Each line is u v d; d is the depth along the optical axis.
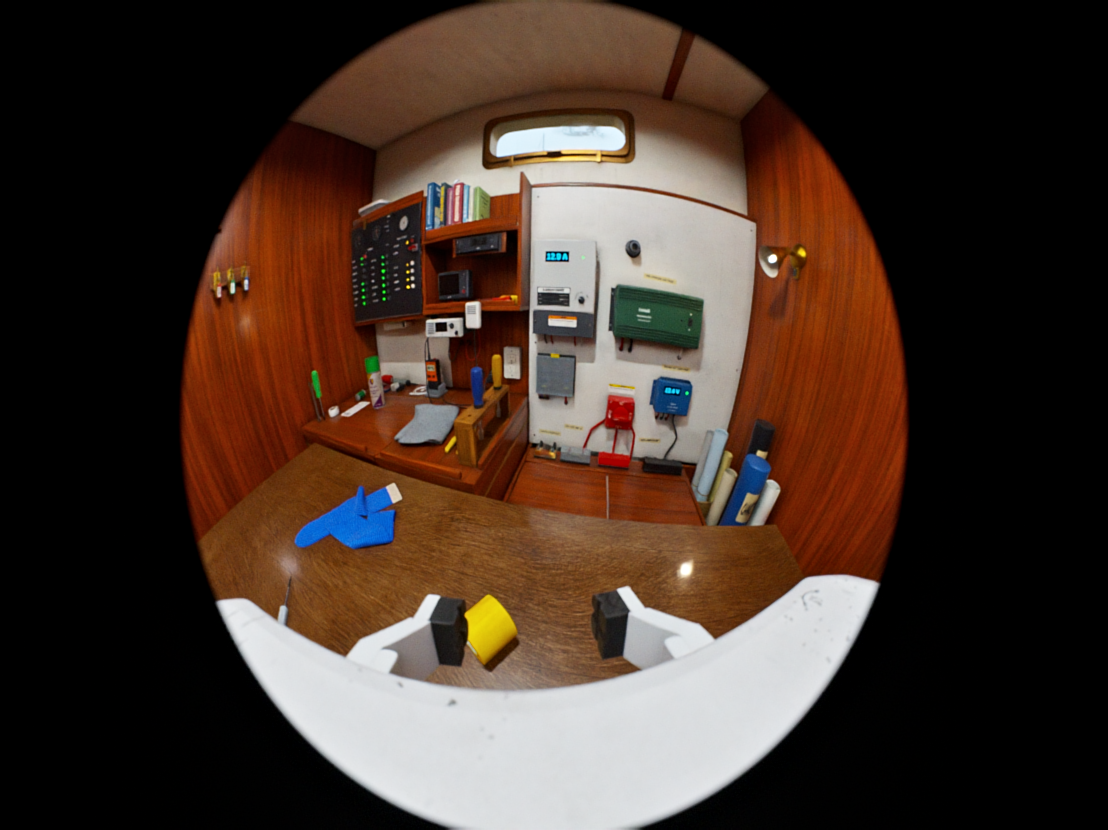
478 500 0.502
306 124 0.334
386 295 0.903
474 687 0.207
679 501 0.791
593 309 0.801
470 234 0.744
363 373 1.135
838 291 0.277
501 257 0.921
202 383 0.275
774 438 0.579
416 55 0.301
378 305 0.928
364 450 0.647
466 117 0.692
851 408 0.269
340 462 0.562
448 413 0.821
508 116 0.672
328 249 0.746
